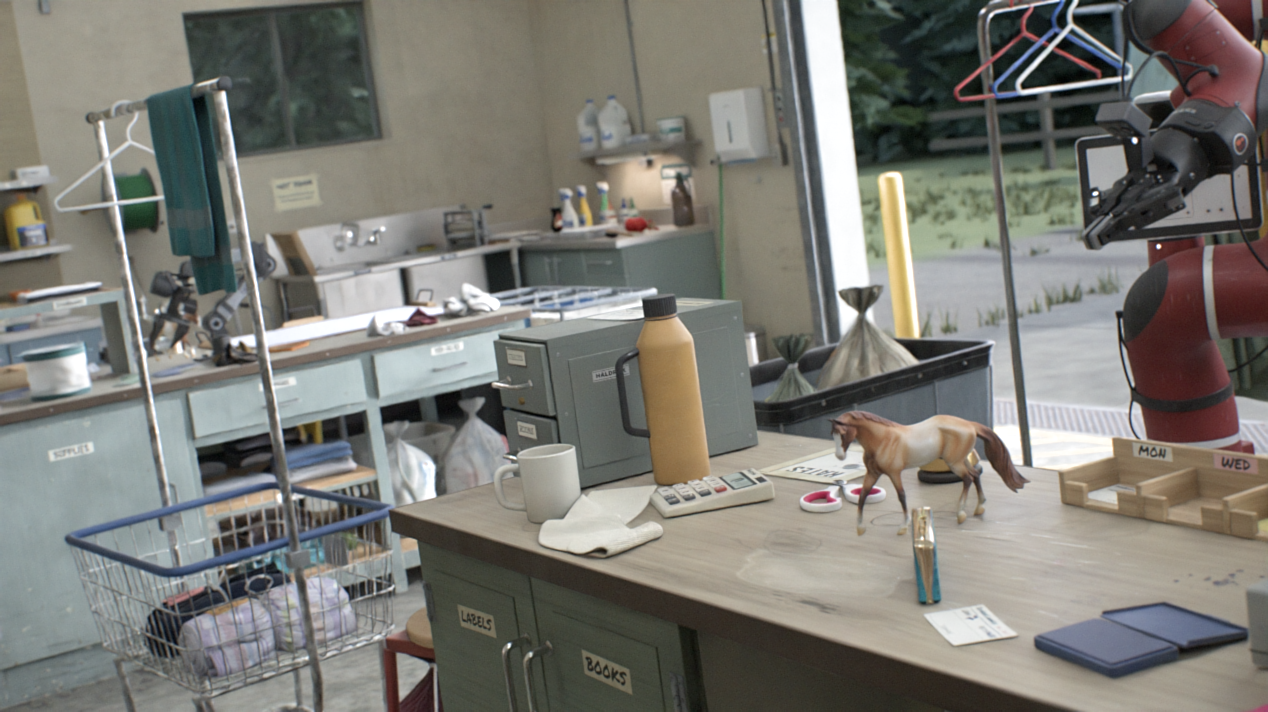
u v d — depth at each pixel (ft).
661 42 28.379
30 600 15.818
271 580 12.508
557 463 7.122
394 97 30.533
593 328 7.805
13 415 15.614
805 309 26.406
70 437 15.958
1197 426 7.945
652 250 27.406
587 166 31.204
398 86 30.567
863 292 15.084
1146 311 7.764
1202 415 7.936
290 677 15.514
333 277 27.799
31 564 15.809
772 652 5.388
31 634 15.837
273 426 10.932
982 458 15.108
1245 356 10.711
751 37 26.253
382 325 17.938
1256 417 20.722
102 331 27.815
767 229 26.851
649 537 6.587
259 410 16.996
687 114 28.133
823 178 25.407
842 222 25.650
